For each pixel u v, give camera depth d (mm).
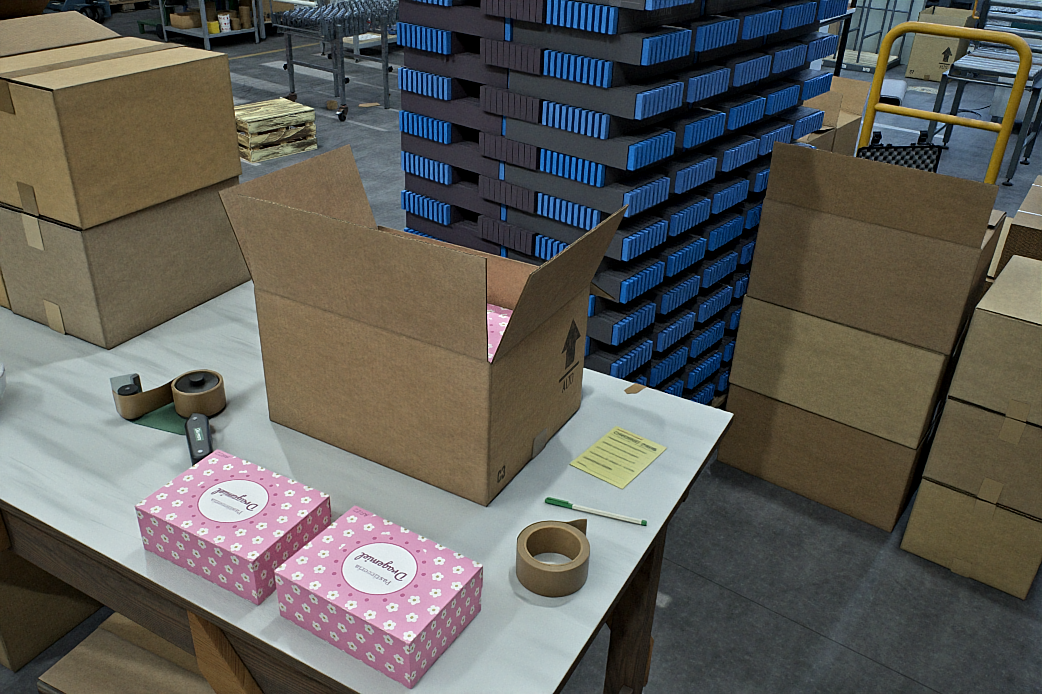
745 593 2439
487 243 2436
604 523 1370
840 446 2670
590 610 1211
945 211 2236
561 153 2147
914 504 2532
